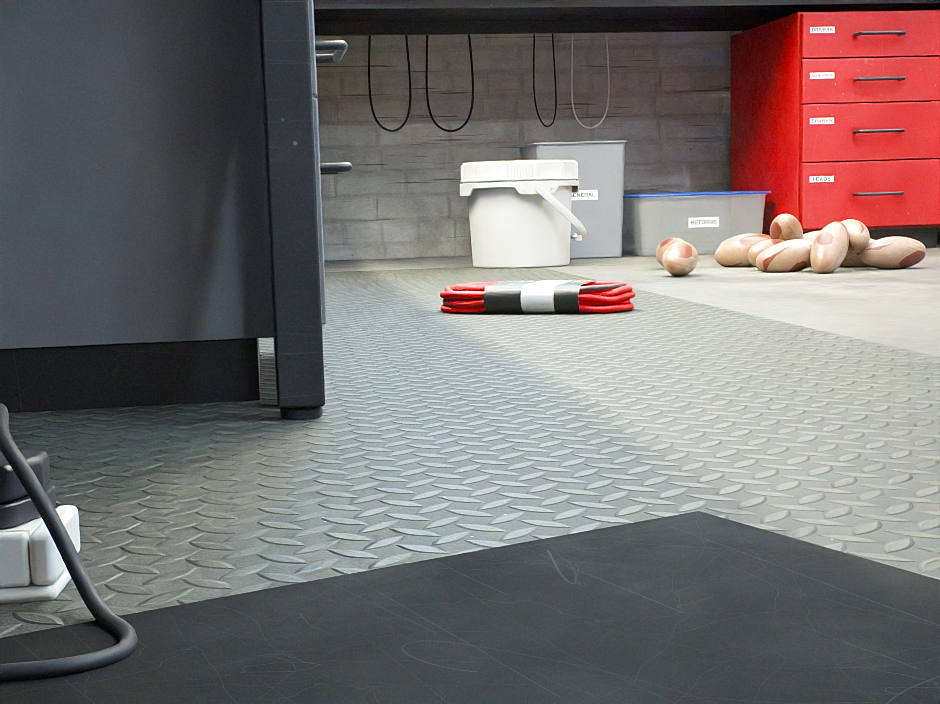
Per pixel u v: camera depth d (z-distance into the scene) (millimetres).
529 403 1203
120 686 522
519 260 3447
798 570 652
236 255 1249
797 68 3747
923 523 740
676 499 812
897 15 3751
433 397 1256
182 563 700
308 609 612
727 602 605
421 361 1536
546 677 517
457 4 3581
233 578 669
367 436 1059
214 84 1230
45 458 678
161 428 1126
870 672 514
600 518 770
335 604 618
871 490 823
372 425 1110
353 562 692
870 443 972
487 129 4260
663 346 1616
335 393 1301
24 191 1215
